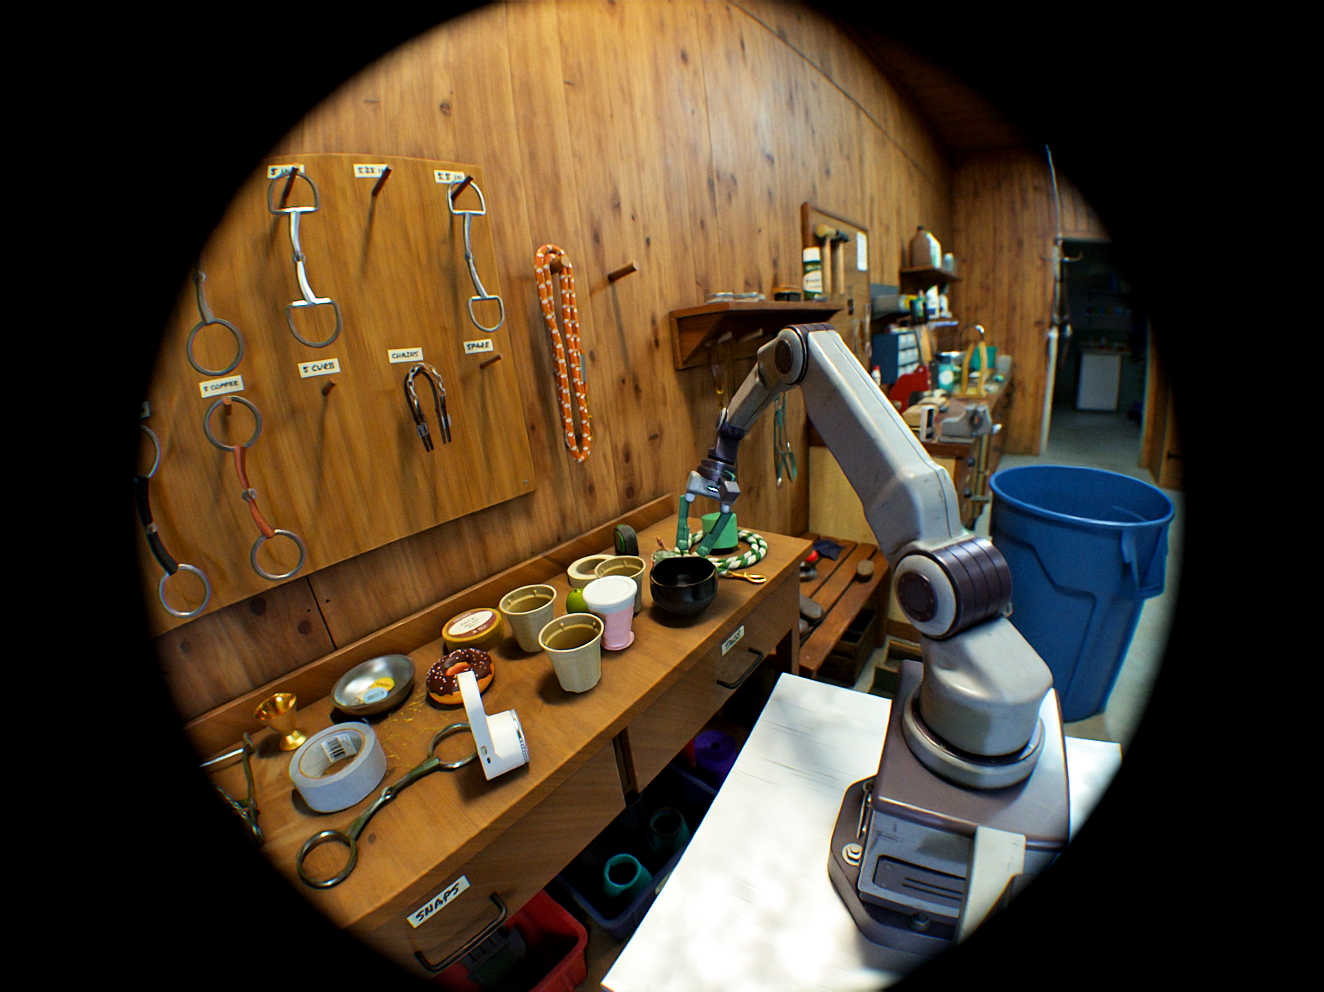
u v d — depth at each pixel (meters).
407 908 0.405
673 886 0.488
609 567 0.868
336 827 0.458
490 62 0.734
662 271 1.171
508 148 0.803
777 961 0.397
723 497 0.700
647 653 0.726
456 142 0.729
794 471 1.698
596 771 0.601
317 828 0.454
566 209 0.926
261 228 0.530
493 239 0.818
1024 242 3.724
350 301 0.643
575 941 0.765
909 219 2.954
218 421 0.538
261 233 0.532
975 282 4.126
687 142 1.167
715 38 1.184
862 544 1.920
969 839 0.315
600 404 1.079
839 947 0.399
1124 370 5.465
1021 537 1.370
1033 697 0.317
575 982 0.741
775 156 1.508
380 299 0.676
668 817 1.088
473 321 0.756
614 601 0.695
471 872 0.464
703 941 0.427
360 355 0.668
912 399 2.278
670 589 0.762
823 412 0.488
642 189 1.075
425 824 0.466
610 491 1.144
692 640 0.745
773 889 0.471
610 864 0.932
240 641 0.602
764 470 1.741
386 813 0.479
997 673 0.328
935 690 0.364
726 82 1.252
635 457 1.195
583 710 0.622
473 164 0.761
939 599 0.358
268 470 0.596
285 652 0.653
